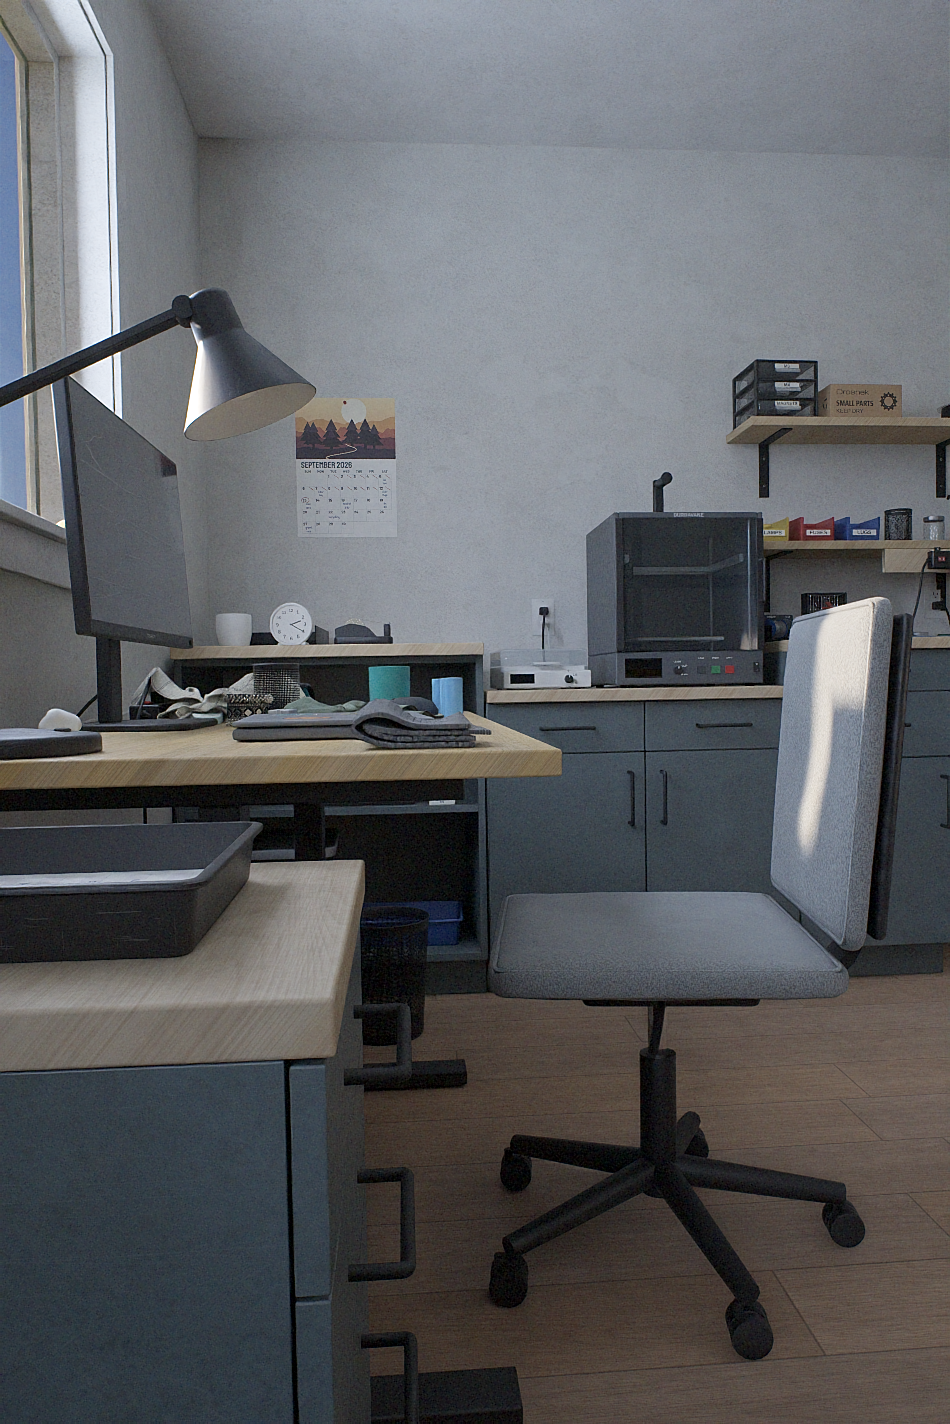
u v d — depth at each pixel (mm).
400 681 2048
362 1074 636
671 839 2634
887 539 3116
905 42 2666
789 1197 1461
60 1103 492
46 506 2076
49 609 1705
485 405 3175
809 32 2620
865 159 3248
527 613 3207
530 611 3208
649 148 3188
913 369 3283
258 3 2474
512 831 2600
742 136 3124
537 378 3186
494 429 3180
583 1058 2199
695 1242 1338
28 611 1609
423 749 962
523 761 933
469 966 2673
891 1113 1893
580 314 3190
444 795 1069
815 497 3270
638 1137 1814
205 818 1045
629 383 3210
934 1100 1947
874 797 1236
